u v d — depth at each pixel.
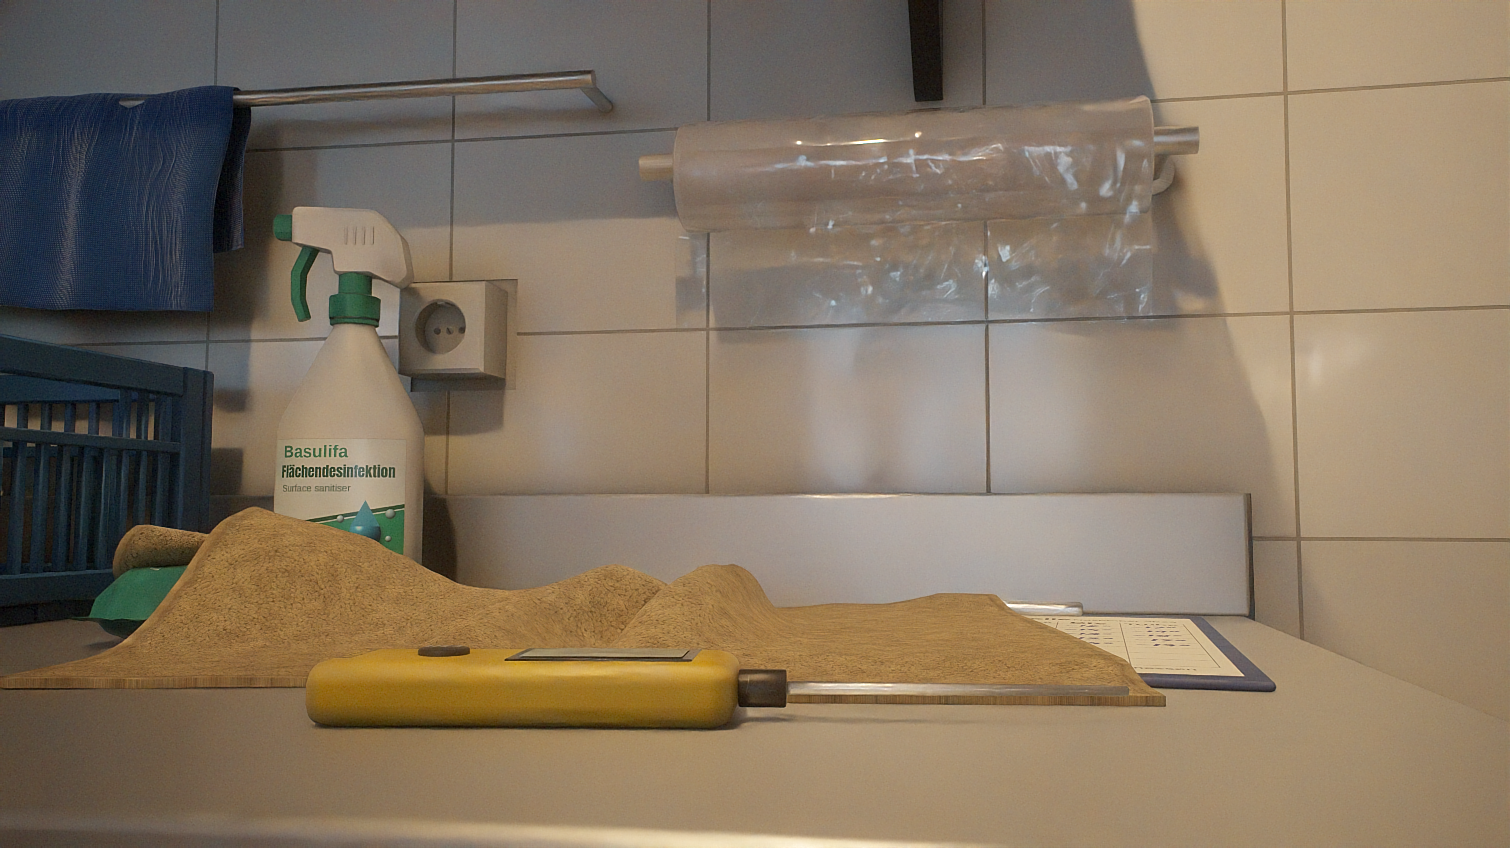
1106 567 0.840
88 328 1.014
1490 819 0.270
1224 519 0.829
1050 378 0.876
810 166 0.804
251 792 0.293
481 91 0.901
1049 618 0.742
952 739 0.361
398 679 0.379
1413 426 0.832
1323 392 0.843
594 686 0.375
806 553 0.877
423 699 0.377
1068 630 0.663
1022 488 0.873
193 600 0.599
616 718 0.375
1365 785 0.303
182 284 0.924
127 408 0.846
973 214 0.809
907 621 0.672
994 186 0.789
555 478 0.935
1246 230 0.860
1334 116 0.855
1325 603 0.833
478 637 0.481
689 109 0.938
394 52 0.984
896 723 0.389
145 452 0.863
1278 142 0.861
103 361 0.821
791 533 0.880
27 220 0.945
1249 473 0.848
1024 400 0.878
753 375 0.914
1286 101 0.862
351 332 0.859
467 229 0.962
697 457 0.917
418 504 0.861
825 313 0.908
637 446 0.925
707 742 0.356
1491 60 0.841
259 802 0.283
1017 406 0.878
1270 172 0.860
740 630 0.553
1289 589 0.838
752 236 0.922
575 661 0.382
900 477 0.889
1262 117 0.864
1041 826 0.260
